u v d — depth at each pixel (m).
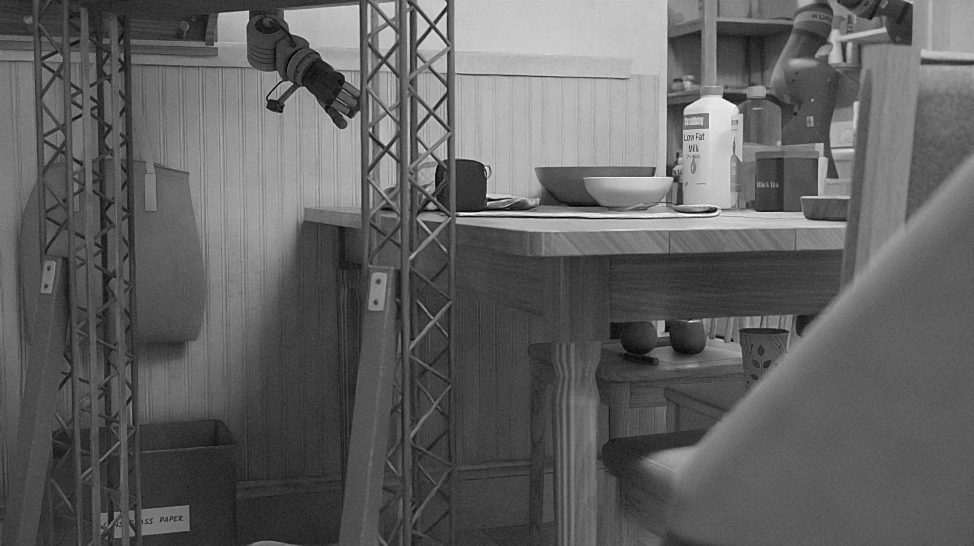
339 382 2.565
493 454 2.813
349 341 2.542
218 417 2.604
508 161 2.777
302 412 2.662
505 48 2.756
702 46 5.951
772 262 1.444
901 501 0.525
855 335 0.532
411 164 1.382
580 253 1.287
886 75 1.023
